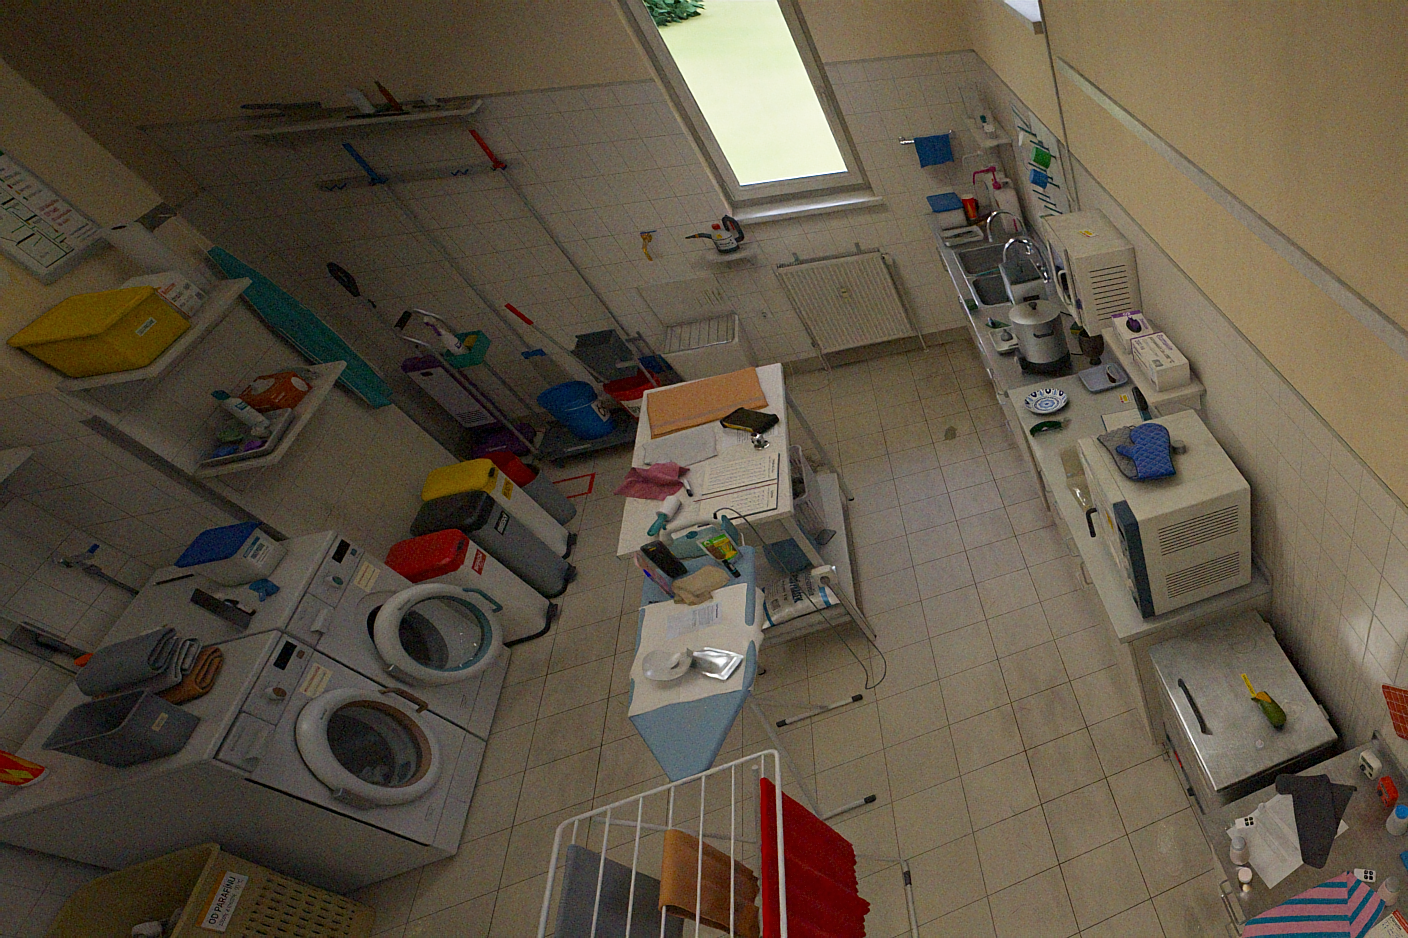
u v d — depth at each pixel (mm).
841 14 3875
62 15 2886
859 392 4929
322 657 2516
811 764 3015
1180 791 2940
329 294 3782
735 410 3159
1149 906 2632
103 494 2404
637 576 3744
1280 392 1858
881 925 2583
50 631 2281
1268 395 1939
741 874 2055
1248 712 2148
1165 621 2376
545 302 4196
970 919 2598
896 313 4987
